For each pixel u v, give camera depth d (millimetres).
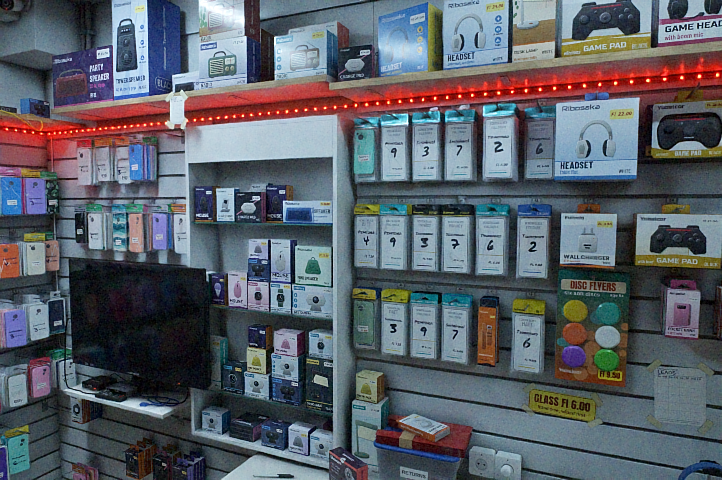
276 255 1829
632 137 1280
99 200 2400
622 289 1437
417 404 1781
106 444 2493
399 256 1679
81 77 2101
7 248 2218
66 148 2477
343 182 1725
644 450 1485
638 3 1247
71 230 2500
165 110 2112
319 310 1761
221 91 1783
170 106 1886
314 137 1705
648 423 1476
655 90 1426
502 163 1491
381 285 1810
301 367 1836
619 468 1517
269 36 1882
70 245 2510
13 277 2240
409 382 1788
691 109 1299
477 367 1682
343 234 1738
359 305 1772
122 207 2238
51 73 2512
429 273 1732
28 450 2320
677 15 1208
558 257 1553
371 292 1754
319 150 1700
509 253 1615
